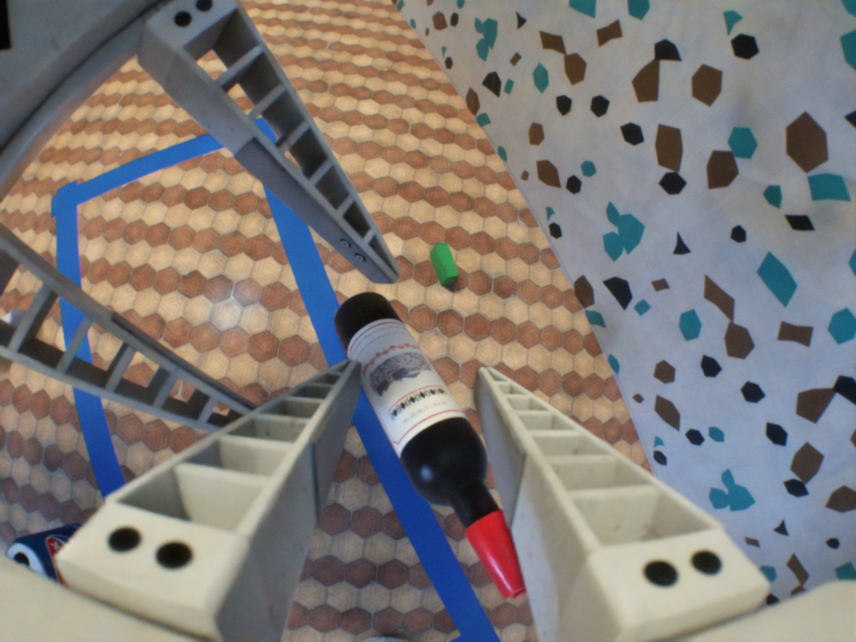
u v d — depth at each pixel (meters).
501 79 0.493
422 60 0.604
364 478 0.401
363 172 0.506
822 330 0.232
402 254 0.485
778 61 0.187
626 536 0.055
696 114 0.279
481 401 0.117
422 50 0.614
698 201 0.315
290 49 0.547
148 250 0.406
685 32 0.246
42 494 0.292
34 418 0.313
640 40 0.291
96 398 0.345
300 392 0.096
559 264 0.541
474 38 0.500
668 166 0.331
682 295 0.371
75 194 0.395
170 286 0.403
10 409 0.304
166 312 0.394
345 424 0.102
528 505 0.066
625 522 0.054
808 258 0.230
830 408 0.235
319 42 0.566
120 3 0.051
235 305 0.418
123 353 0.073
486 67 0.508
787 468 0.286
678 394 0.413
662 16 0.257
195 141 0.460
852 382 0.211
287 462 0.058
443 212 0.517
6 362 0.315
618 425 0.493
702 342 0.363
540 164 0.499
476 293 0.494
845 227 0.191
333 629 0.342
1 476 0.277
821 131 0.182
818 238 0.216
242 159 0.098
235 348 0.405
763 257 0.271
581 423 0.480
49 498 0.294
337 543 0.373
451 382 0.454
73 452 0.320
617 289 0.457
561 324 0.513
